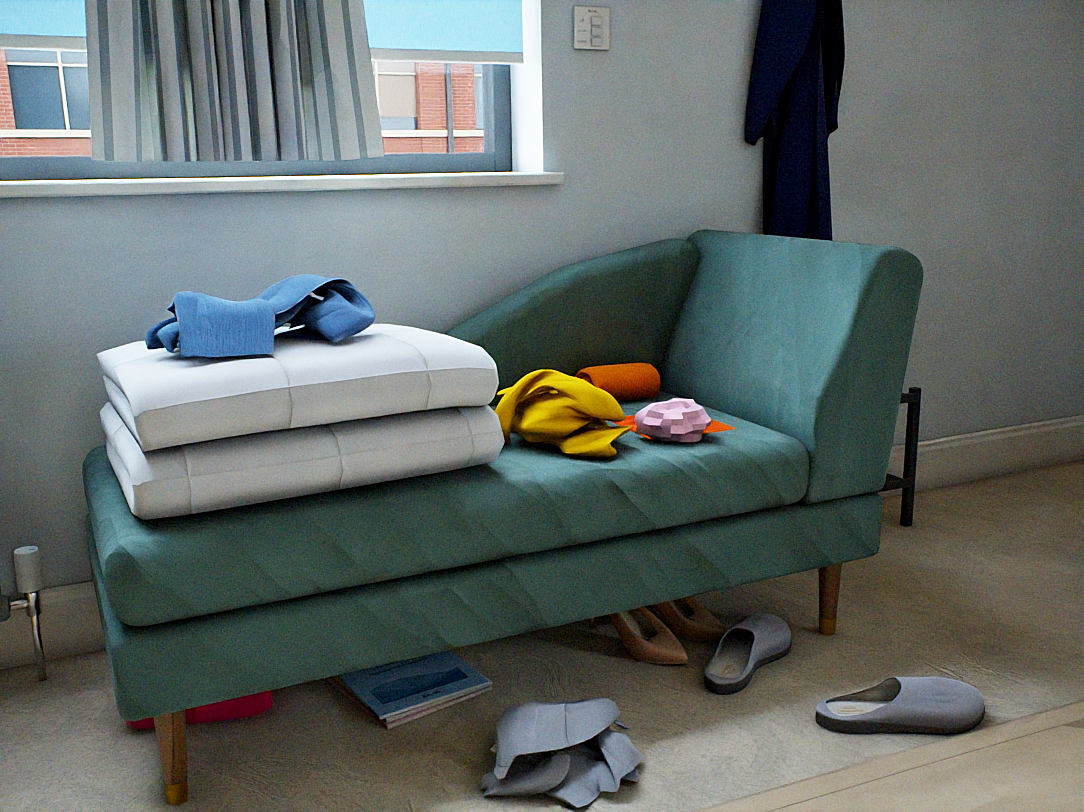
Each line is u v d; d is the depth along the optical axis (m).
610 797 1.597
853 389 1.941
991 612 2.215
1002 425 3.121
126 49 1.777
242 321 1.632
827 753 1.706
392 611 1.627
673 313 2.369
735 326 2.192
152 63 1.920
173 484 1.495
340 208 2.152
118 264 1.994
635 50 2.366
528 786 1.582
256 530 1.523
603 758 1.692
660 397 2.273
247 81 1.868
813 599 2.289
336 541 1.561
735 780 1.636
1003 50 2.830
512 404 1.898
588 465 1.782
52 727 1.824
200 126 1.834
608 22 2.314
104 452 1.914
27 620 2.037
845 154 2.675
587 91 2.335
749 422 2.056
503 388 2.223
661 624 2.068
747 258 2.231
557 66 2.293
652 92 2.405
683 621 2.103
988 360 3.042
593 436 1.846
